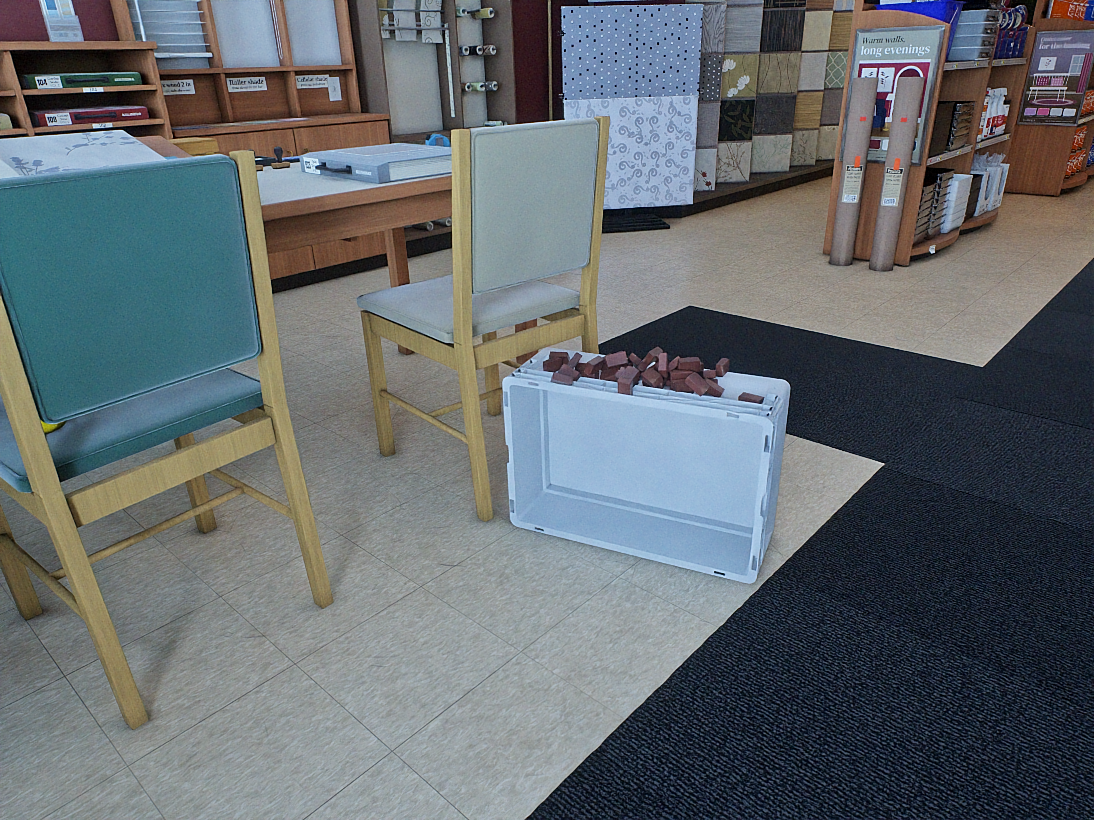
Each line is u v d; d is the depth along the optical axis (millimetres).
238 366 2878
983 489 1921
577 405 1836
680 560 1665
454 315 1671
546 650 1446
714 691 1334
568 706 1319
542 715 1302
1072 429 2208
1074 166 5914
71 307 1061
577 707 1317
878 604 1532
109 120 2969
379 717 1308
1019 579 1592
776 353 2834
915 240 3922
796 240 4571
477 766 1212
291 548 1776
